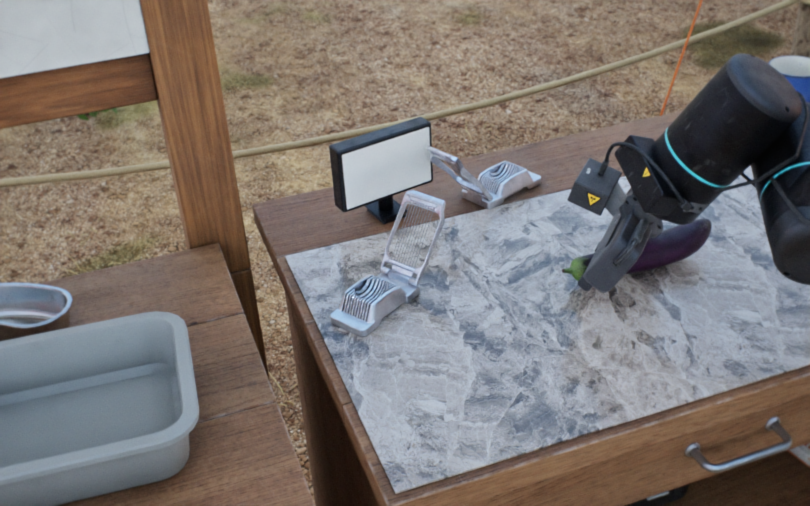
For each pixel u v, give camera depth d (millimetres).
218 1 4731
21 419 1104
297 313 1288
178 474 1027
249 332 1229
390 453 1035
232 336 1223
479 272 1311
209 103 1308
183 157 1334
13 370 1119
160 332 1145
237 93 3788
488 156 1597
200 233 1402
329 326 1226
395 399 1106
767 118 1029
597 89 3665
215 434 1076
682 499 1482
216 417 1101
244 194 3111
